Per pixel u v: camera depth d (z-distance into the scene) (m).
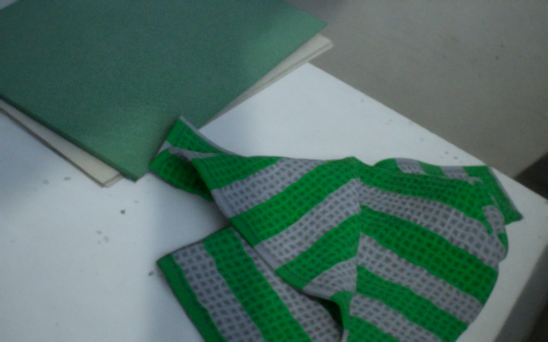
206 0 0.868
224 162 0.667
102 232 0.620
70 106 0.696
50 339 0.540
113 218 0.633
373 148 0.772
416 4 1.066
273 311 0.594
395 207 0.678
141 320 0.570
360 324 0.598
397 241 0.653
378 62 1.132
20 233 0.599
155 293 0.591
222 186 0.649
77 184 0.649
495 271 0.641
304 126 0.771
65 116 0.685
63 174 0.653
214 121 0.745
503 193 0.765
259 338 0.576
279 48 0.834
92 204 0.638
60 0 0.807
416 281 0.643
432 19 1.064
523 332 0.646
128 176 0.659
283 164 0.690
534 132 1.059
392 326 0.604
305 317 0.595
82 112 0.694
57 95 0.702
